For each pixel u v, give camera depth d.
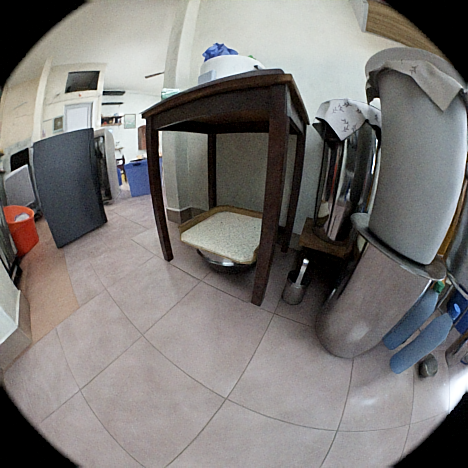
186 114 0.346
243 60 0.324
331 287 0.361
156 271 0.640
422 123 0.074
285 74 0.186
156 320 0.433
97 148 1.189
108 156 1.363
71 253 0.673
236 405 0.232
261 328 0.436
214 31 0.399
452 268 0.146
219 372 0.312
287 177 0.693
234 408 0.225
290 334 0.411
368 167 0.328
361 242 0.251
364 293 0.233
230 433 0.164
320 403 0.207
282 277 0.639
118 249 0.762
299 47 0.331
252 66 0.347
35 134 0.645
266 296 0.551
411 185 0.137
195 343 0.383
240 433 0.164
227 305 0.514
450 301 0.237
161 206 0.586
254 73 0.203
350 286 0.272
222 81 0.246
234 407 0.227
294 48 0.345
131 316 0.426
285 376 0.296
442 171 0.076
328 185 0.434
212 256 0.564
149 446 0.092
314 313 0.472
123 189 2.320
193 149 0.879
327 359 0.318
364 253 0.239
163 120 0.390
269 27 0.302
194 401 0.234
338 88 0.377
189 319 0.454
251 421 0.193
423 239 0.136
